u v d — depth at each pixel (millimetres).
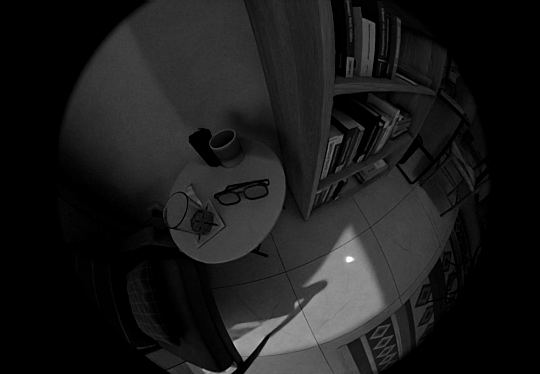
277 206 273
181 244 260
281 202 276
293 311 484
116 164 293
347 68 135
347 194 724
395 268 447
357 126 277
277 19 99
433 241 388
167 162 439
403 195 666
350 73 143
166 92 246
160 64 169
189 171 394
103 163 239
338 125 294
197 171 384
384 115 305
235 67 279
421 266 353
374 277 473
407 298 278
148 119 274
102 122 148
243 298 566
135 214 569
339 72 154
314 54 106
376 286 436
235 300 561
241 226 264
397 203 656
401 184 711
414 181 628
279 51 167
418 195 616
